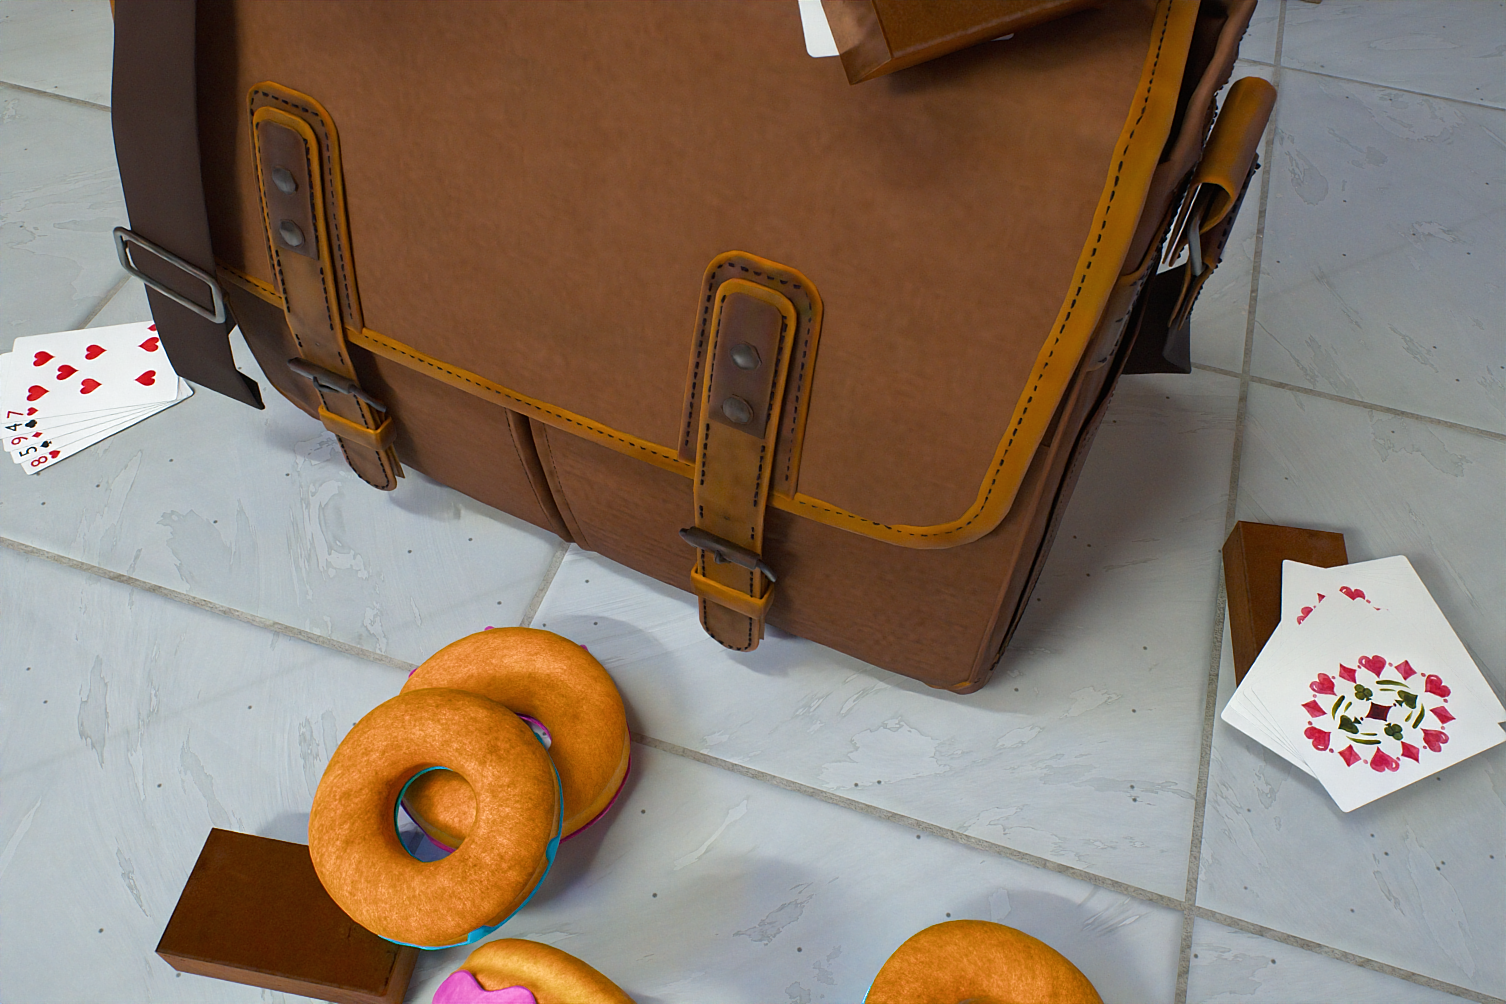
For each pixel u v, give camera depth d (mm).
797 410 428
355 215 471
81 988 487
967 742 559
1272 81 876
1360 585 584
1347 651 560
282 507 630
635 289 430
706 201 400
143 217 511
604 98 397
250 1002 485
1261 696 545
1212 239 407
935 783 547
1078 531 632
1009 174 352
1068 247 358
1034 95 340
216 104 474
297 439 657
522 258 445
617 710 528
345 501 633
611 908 511
